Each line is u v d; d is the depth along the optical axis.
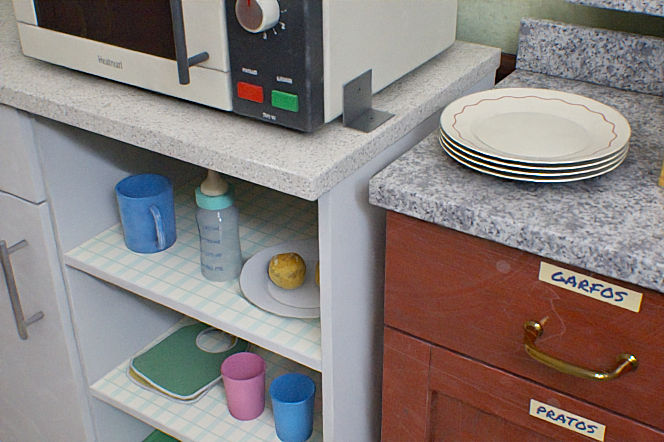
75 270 1.280
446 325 0.952
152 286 1.176
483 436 0.998
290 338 1.075
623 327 0.828
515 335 0.904
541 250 0.822
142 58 1.012
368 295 1.058
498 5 1.196
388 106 1.019
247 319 1.110
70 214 1.241
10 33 1.263
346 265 0.986
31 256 1.261
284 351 1.065
